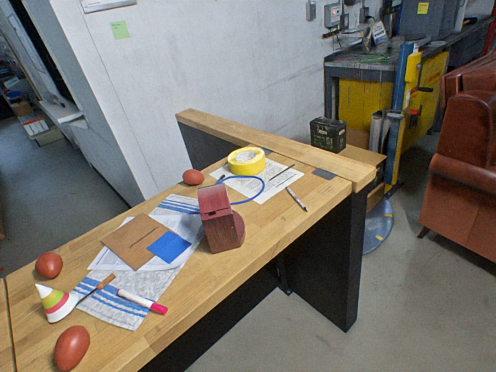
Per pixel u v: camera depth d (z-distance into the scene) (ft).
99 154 7.956
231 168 3.437
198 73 5.740
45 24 4.882
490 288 5.021
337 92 9.011
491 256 4.863
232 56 6.110
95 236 2.915
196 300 2.111
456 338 4.463
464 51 8.833
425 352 4.373
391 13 7.657
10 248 8.122
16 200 10.387
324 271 4.322
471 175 4.507
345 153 6.786
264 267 4.966
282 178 3.237
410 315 4.859
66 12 4.098
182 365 4.423
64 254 2.764
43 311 2.249
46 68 7.340
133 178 5.760
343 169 3.194
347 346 4.617
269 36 6.557
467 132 4.365
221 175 3.499
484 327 4.528
